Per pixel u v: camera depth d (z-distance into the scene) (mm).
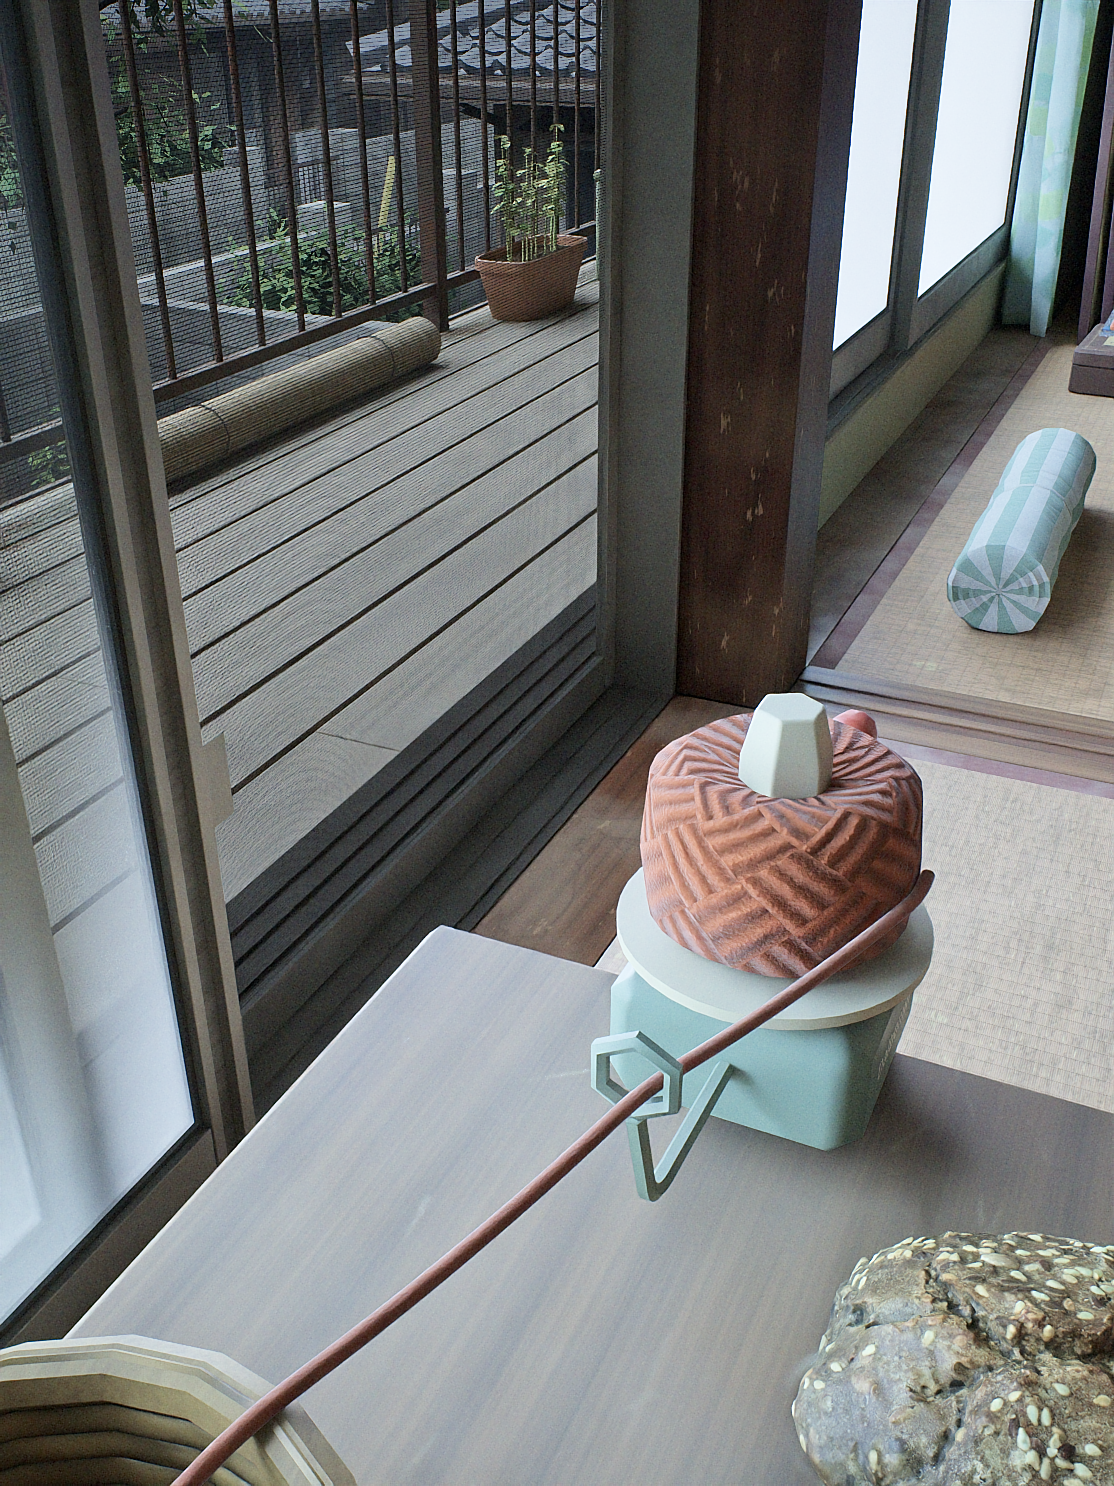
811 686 1547
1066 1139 468
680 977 431
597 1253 427
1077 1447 335
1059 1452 333
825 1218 439
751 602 1442
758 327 1316
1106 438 2327
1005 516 1705
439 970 547
